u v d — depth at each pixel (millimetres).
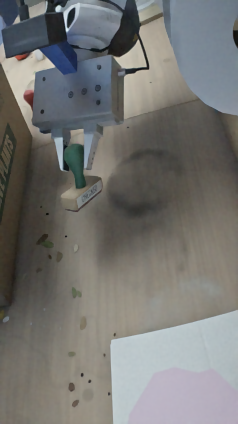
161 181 603
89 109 443
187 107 707
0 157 611
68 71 450
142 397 384
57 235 601
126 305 484
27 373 461
